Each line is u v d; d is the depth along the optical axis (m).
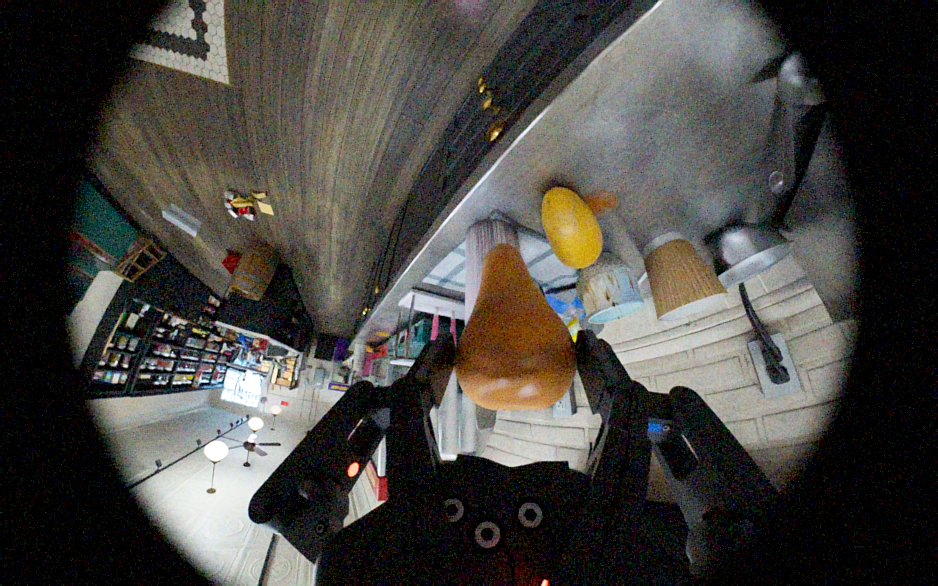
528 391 0.076
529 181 0.176
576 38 0.161
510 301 0.099
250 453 2.135
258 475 1.675
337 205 1.305
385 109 0.784
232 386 4.328
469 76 0.672
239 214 1.267
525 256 0.284
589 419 0.462
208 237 1.489
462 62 0.621
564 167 0.160
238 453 1.961
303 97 0.665
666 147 0.123
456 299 0.429
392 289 0.391
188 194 0.965
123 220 0.835
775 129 0.067
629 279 0.220
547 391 0.075
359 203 1.303
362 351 1.094
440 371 0.089
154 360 1.506
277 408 3.809
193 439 1.612
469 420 0.349
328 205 1.298
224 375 3.861
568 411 0.489
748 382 0.192
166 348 1.815
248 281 1.426
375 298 0.984
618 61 0.081
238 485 1.276
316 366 5.823
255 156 0.869
